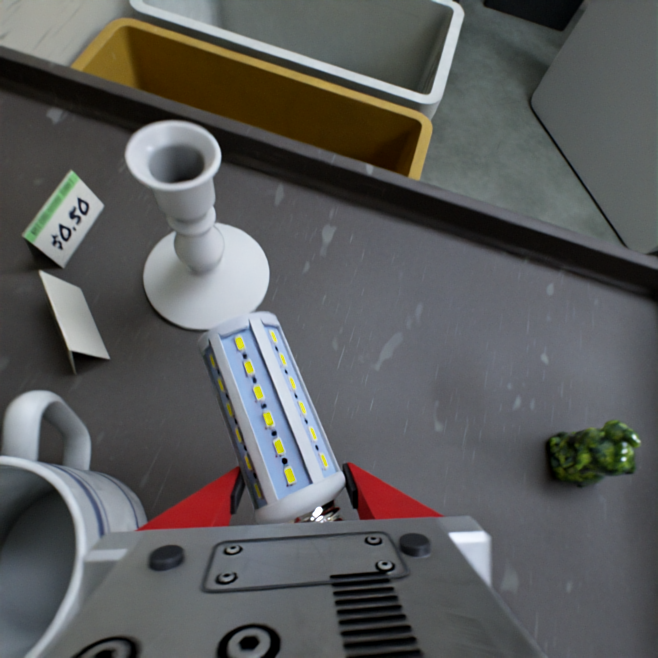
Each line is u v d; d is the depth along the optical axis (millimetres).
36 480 218
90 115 363
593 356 335
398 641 55
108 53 607
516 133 1730
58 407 201
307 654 53
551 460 292
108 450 261
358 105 625
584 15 1476
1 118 349
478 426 299
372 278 336
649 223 1450
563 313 347
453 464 286
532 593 262
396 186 344
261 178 361
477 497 280
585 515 285
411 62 842
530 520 279
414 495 275
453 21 724
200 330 298
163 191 209
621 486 296
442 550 79
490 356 323
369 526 89
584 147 1607
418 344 319
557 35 2049
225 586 68
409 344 318
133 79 677
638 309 359
